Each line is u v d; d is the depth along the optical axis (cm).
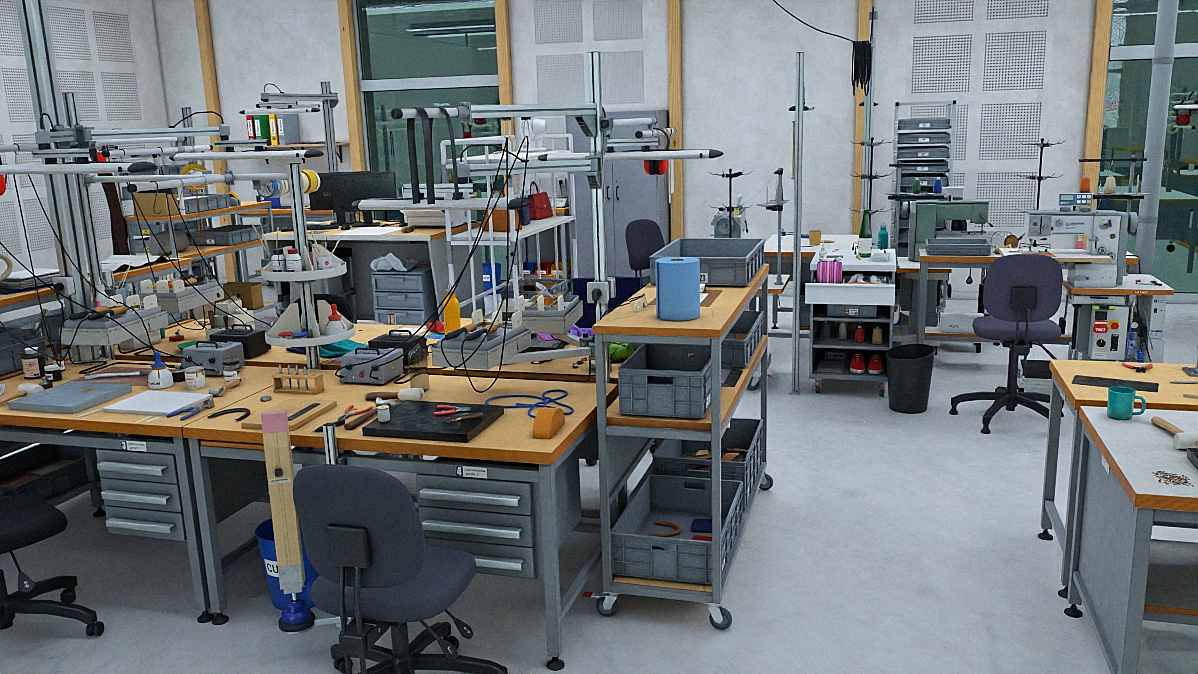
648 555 347.8
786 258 696.1
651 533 385.1
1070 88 836.5
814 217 920.6
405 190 351.1
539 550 318.6
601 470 337.1
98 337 384.6
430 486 317.5
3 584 343.2
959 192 693.0
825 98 893.8
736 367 393.7
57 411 360.5
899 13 860.5
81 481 462.2
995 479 469.1
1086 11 820.2
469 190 343.2
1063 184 854.9
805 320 708.2
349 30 999.4
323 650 336.0
